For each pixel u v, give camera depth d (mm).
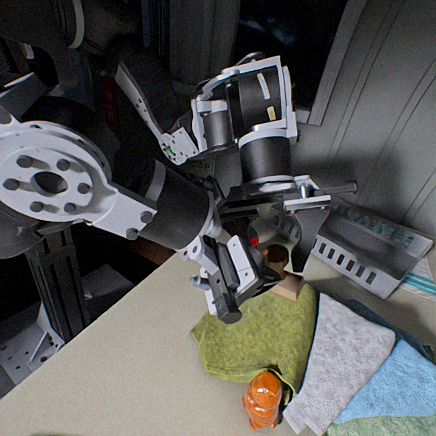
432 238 841
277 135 268
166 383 385
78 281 560
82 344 417
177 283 543
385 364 382
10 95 129
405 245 784
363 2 737
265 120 290
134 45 408
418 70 748
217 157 1166
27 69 352
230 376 391
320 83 848
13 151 124
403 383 367
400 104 788
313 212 267
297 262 271
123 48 402
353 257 600
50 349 647
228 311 157
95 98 1378
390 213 923
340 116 872
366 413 348
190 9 944
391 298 592
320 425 334
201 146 387
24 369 621
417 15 720
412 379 370
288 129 277
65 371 384
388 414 355
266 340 399
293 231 705
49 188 142
